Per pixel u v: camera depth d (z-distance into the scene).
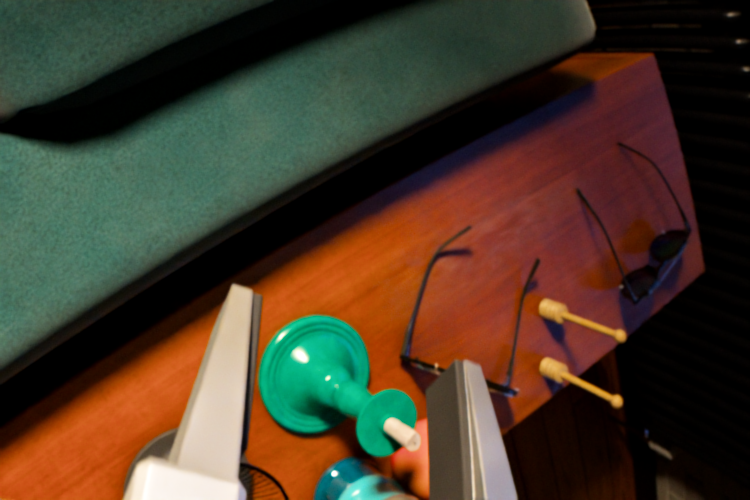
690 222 0.600
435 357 0.593
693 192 0.931
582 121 0.517
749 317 0.979
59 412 0.533
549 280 0.587
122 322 0.572
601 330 0.528
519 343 0.610
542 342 0.617
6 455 0.537
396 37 0.394
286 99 0.402
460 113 0.598
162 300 0.563
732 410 1.080
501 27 0.401
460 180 0.522
